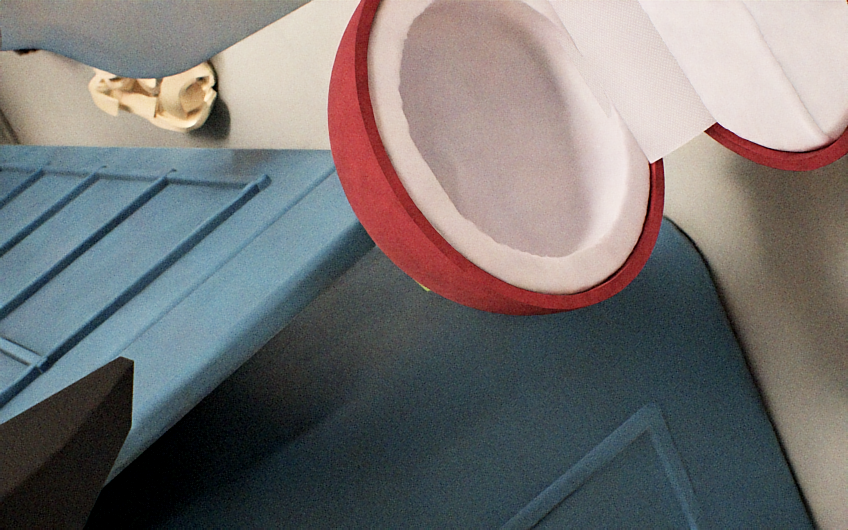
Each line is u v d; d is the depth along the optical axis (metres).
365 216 0.203
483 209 0.229
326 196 0.250
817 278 0.276
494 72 0.234
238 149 0.310
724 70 0.212
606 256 0.214
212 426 0.282
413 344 0.280
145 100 0.492
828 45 0.189
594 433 0.284
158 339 0.237
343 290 0.330
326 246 0.230
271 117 0.450
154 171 0.327
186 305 0.243
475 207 0.229
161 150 0.349
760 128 0.213
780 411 0.310
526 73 0.234
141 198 0.315
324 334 0.307
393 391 0.267
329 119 0.206
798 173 0.264
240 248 0.254
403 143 0.198
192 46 0.271
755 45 0.204
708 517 0.301
